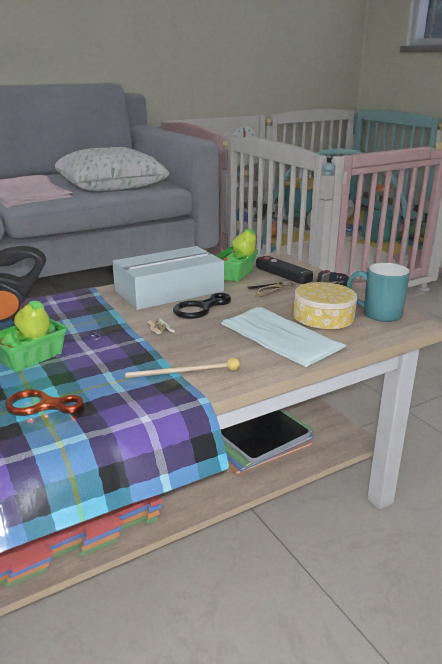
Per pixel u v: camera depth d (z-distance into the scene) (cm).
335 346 100.1
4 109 245.4
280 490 114.6
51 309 116.6
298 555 117.4
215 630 102.2
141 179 227.3
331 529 123.8
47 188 226.1
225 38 308.0
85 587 110.4
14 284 108.2
